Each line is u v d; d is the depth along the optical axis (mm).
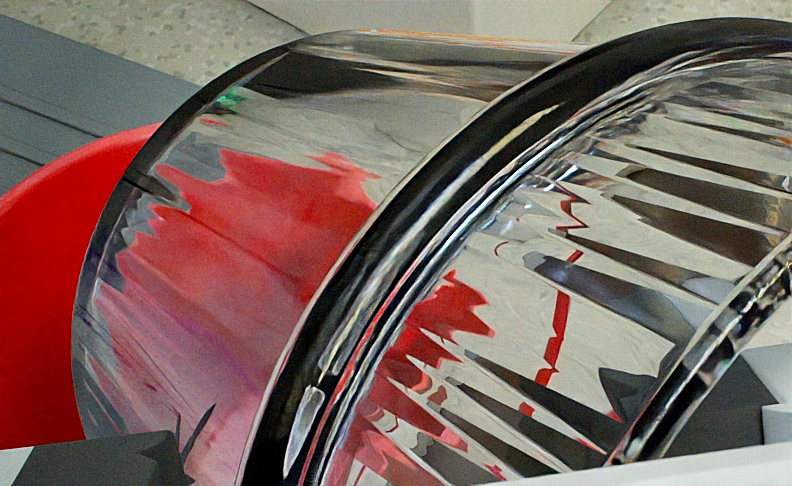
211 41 525
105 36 528
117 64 517
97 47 525
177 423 147
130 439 121
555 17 503
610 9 528
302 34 526
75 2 536
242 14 531
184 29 528
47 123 505
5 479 114
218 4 534
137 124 503
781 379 116
